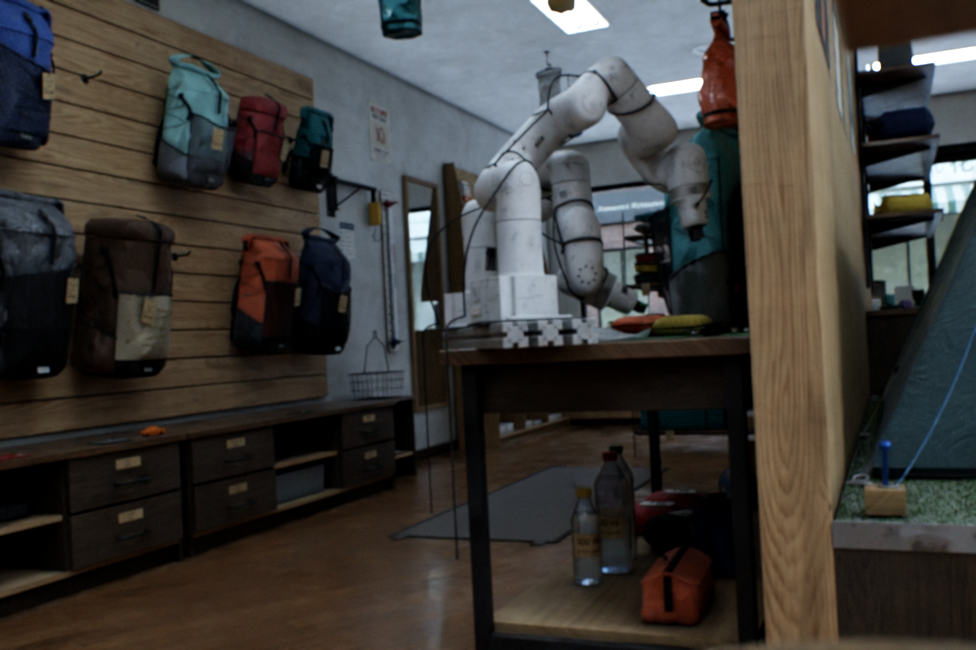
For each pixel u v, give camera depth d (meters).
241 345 4.295
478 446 1.753
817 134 1.636
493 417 6.468
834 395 1.706
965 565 1.355
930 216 3.898
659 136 1.730
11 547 3.057
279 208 4.773
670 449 5.982
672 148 1.775
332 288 4.712
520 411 1.754
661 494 2.657
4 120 3.072
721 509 2.013
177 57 3.867
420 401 6.097
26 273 3.030
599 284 1.791
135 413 3.802
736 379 1.561
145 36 3.967
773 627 1.464
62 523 2.964
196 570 3.271
